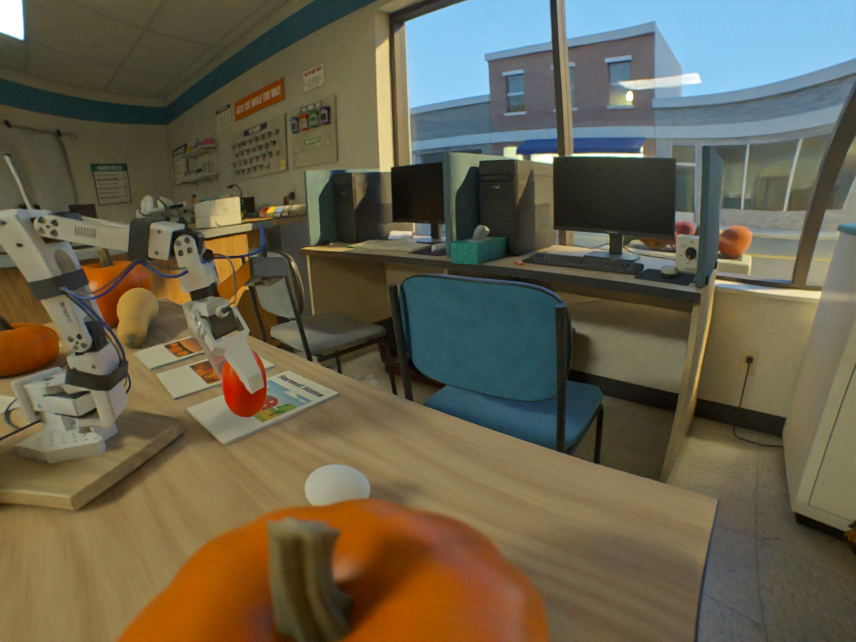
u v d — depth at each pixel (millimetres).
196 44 3656
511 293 892
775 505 1228
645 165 1525
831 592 980
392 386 2013
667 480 1426
